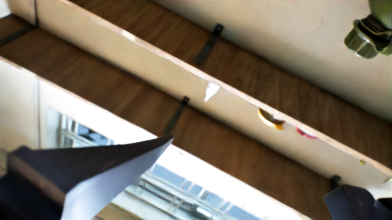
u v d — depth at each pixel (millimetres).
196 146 986
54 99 1356
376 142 797
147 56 1038
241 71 806
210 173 1318
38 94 1363
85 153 122
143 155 145
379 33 377
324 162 1068
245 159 1024
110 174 126
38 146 1636
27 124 1555
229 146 1039
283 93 804
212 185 1366
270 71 860
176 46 778
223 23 873
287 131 1038
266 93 775
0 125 1647
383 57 790
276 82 830
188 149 965
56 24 1085
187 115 1071
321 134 742
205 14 875
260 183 976
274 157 1081
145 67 1071
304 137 1029
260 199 1312
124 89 1050
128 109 993
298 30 817
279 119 807
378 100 865
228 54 843
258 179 984
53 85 965
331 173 1088
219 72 766
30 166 106
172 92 1102
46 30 1118
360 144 765
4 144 1765
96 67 1076
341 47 808
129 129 1316
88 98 966
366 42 388
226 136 1068
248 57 871
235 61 831
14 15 1112
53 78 973
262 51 887
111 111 962
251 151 1061
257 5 812
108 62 1115
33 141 1641
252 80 795
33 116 1493
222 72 771
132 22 781
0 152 1813
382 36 380
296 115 754
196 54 786
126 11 806
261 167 1025
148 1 886
